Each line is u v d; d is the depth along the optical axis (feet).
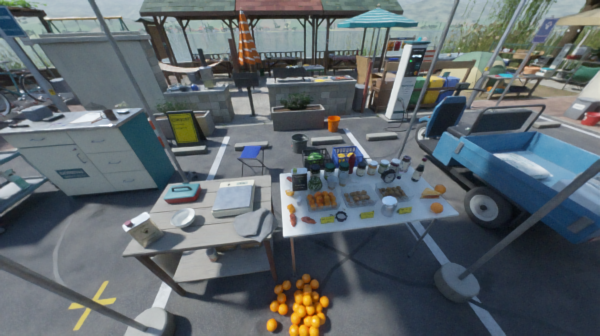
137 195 7.907
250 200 4.097
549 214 4.592
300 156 10.214
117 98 12.927
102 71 11.860
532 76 17.111
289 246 5.975
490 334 4.169
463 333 4.195
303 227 3.792
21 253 5.826
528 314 4.447
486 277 5.143
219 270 4.699
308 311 4.328
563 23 19.869
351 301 4.740
